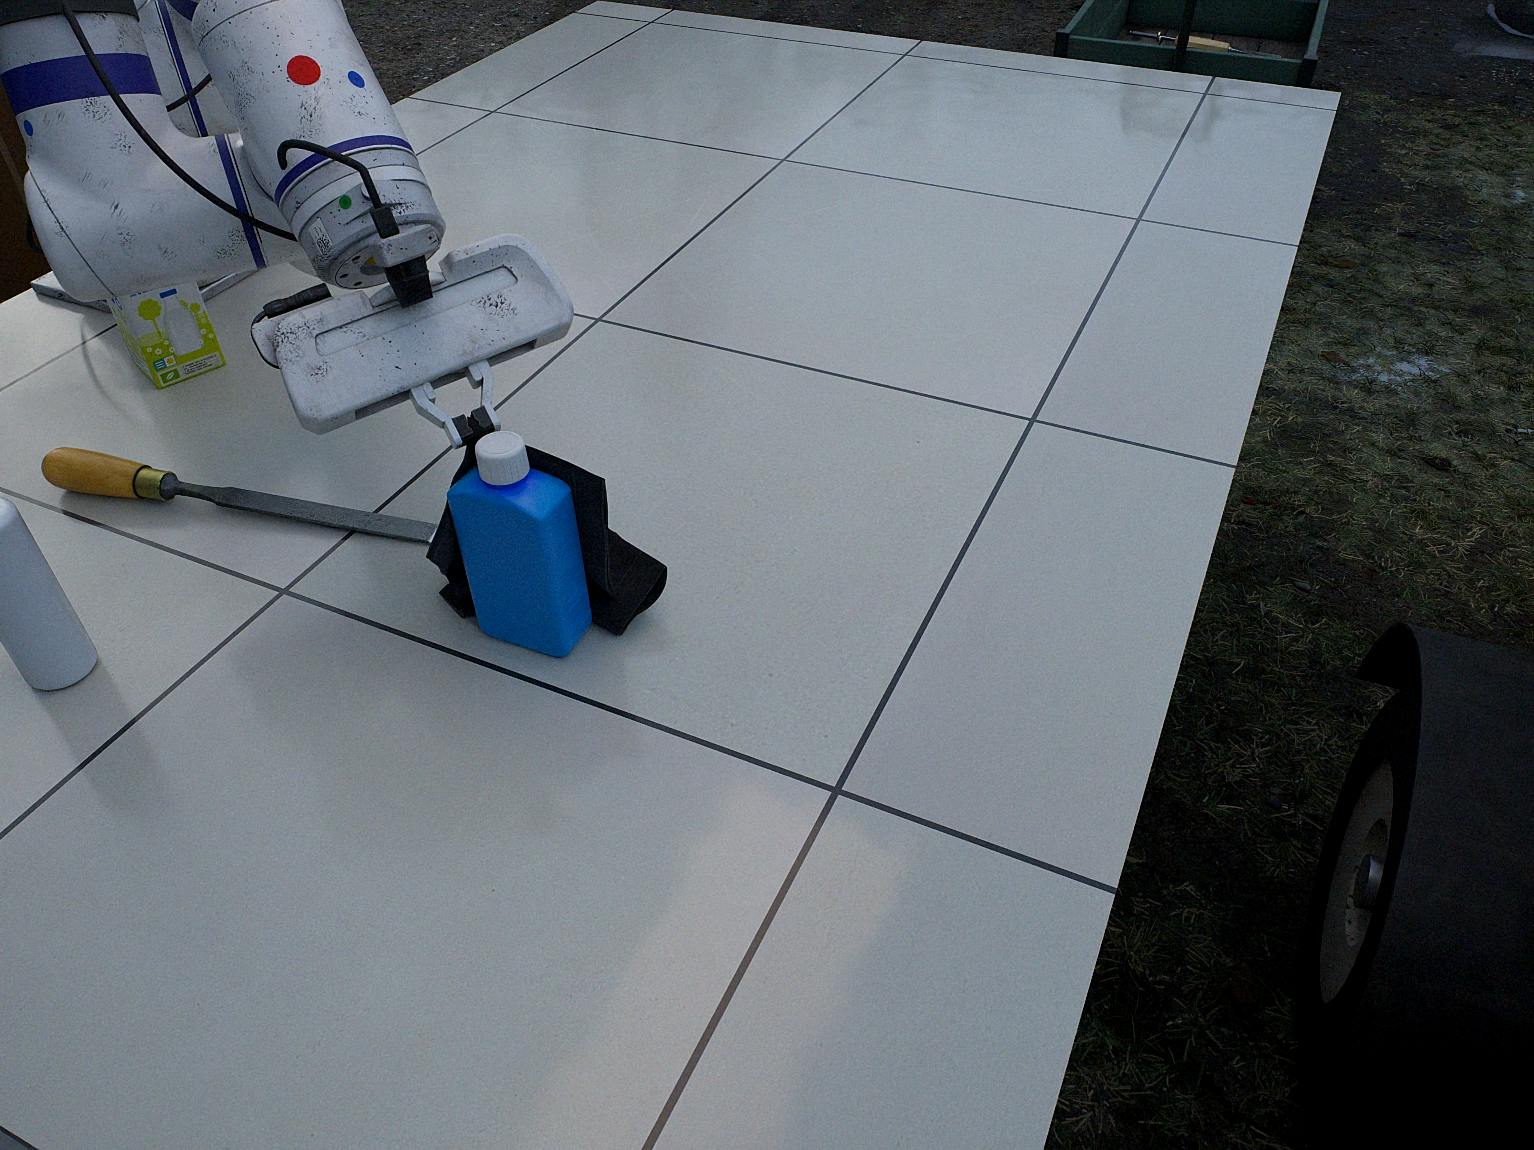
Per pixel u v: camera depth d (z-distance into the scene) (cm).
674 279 131.4
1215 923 147.1
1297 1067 133.0
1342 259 283.3
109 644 88.0
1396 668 137.4
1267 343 118.6
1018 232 139.0
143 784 77.8
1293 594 193.2
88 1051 63.8
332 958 67.8
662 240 139.0
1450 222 298.4
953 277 130.6
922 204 145.5
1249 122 164.5
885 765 77.9
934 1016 64.5
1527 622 187.2
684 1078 62.1
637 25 204.0
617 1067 62.6
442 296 79.3
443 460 105.5
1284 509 210.3
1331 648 183.5
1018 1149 59.0
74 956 68.2
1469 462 220.1
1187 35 236.6
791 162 156.3
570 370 116.9
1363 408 234.6
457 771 78.2
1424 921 98.0
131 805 76.5
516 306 80.5
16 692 84.4
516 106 174.4
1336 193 313.0
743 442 106.8
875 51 191.0
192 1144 59.9
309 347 75.9
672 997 65.6
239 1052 63.6
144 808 76.3
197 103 119.2
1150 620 88.1
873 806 75.4
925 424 108.5
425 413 79.1
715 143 161.9
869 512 98.7
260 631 88.8
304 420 75.6
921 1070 62.2
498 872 72.1
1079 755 78.3
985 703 82.0
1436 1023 97.8
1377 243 290.1
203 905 70.6
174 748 80.1
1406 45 404.9
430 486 102.5
